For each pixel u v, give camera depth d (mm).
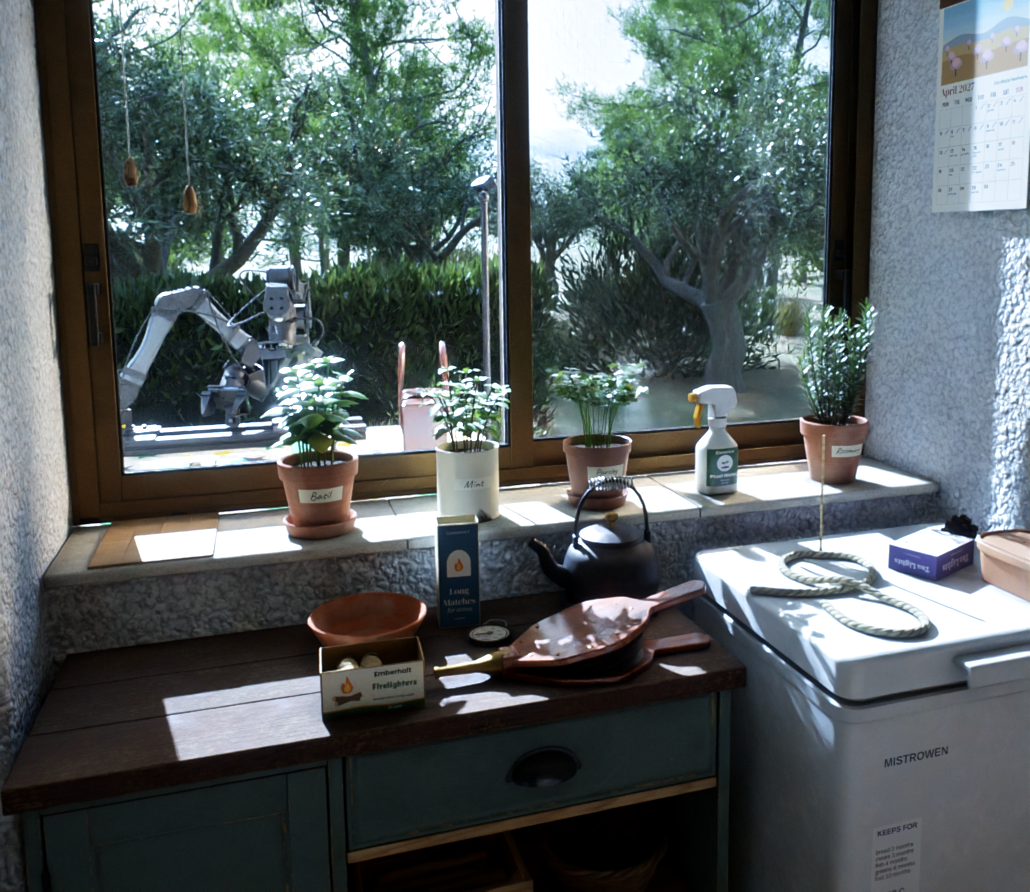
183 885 1121
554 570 1477
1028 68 1549
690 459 1914
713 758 1333
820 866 1249
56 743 1113
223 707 1198
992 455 1686
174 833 1110
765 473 1891
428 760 1195
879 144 1952
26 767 1062
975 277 1705
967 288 1726
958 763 1249
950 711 1234
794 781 1302
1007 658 1214
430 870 1430
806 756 1269
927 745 1229
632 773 1293
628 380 1671
